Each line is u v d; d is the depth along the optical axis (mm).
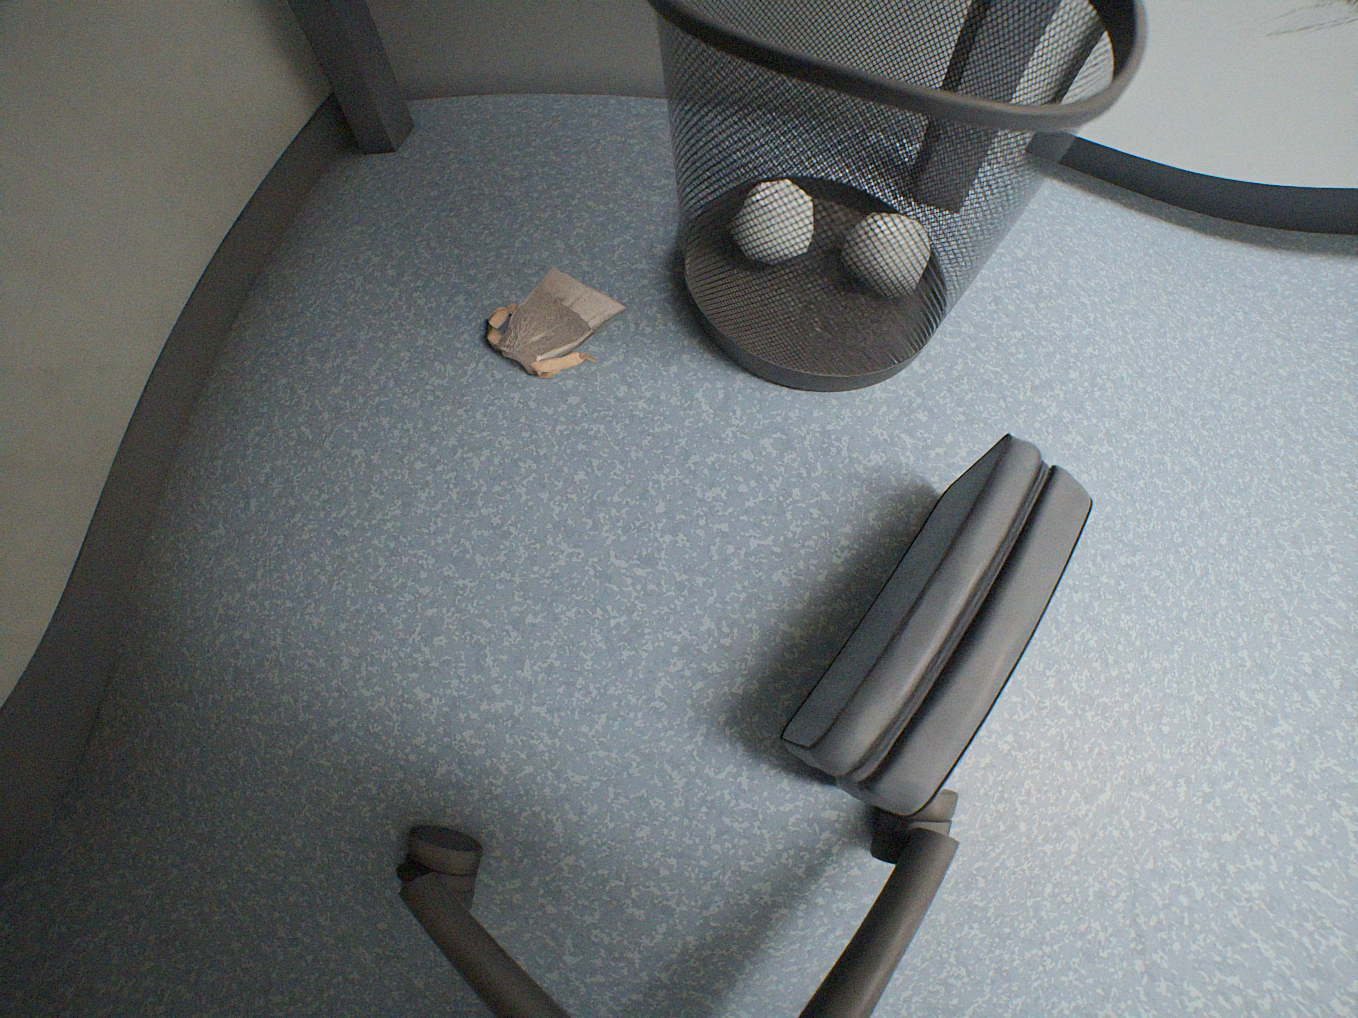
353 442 466
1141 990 308
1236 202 516
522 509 443
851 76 189
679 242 518
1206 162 436
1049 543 294
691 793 378
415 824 372
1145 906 324
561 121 583
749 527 434
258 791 376
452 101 611
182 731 389
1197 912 321
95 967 331
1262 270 512
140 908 342
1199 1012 304
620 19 491
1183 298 499
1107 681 384
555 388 474
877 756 274
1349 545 405
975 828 358
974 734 271
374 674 407
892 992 319
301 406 480
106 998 325
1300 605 389
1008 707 384
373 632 417
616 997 328
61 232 316
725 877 358
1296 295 499
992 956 322
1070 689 385
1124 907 325
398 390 480
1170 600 400
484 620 418
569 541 435
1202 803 344
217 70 392
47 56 300
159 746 384
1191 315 491
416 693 402
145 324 402
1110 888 330
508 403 471
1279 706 364
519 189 548
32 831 356
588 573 427
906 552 418
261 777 380
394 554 435
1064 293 497
